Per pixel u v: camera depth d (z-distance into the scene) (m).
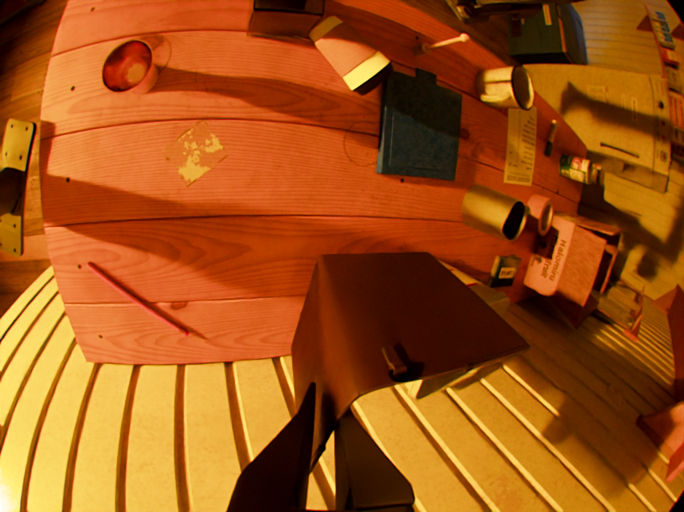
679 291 0.488
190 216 0.322
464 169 0.440
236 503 0.056
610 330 0.553
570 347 0.495
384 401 0.381
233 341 0.407
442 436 0.312
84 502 0.114
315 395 0.134
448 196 0.449
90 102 0.202
